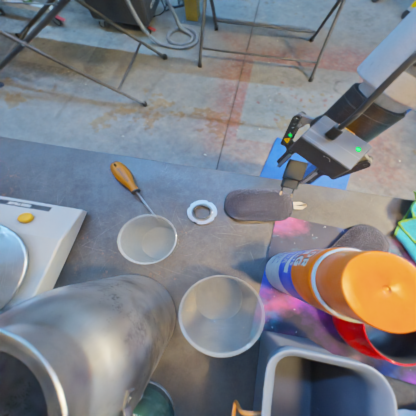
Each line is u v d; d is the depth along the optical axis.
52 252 0.383
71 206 0.463
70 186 0.479
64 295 0.216
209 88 1.725
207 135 1.576
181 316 0.395
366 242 0.422
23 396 0.259
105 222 0.452
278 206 0.447
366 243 0.421
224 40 1.906
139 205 0.465
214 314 0.397
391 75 0.173
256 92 1.715
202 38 1.663
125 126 1.598
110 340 0.191
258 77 1.768
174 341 0.382
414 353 0.311
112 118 1.621
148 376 0.225
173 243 0.439
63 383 0.146
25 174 0.487
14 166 0.494
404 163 1.512
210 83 1.742
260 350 0.364
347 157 0.238
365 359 0.375
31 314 0.190
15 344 0.130
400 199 0.475
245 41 1.904
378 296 0.183
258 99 1.692
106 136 1.567
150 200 0.469
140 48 1.865
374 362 0.373
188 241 0.441
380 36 1.926
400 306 0.181
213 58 1.834
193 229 0.449
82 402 0.156
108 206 0.464
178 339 0.383
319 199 0.473
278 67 1.806
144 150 1.531
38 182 0.481
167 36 1.874
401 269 0.190
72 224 0.413
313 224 0.452
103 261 0.426
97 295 0.226
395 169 1.496
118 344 0.194
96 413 0.167
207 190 0.478
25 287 0.364
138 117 1.625
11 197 0.469
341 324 0.345
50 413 0.127
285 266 0.315
